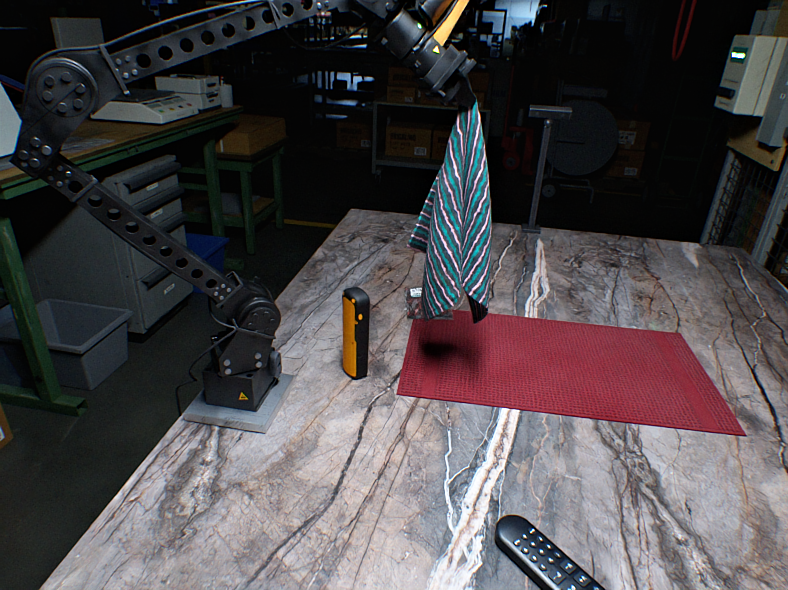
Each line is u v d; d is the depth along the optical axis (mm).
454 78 796
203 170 2794
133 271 2149
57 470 1652
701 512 740
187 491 734
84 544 652
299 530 687
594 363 1060
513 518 694
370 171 5128
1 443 1715
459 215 870
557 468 805
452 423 886
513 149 5355
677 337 1166
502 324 1183
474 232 878
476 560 659
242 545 663
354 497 739
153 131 2037
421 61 764
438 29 768
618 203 4555
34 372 1811
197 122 2318
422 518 712
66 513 1512
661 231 3955
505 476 786
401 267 1440
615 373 1032
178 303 2510
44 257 2184
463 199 898
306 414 890
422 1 734
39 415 1871
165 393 2016
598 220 4115
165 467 771
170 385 2060
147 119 2115
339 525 696
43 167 607
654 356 1093
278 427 858
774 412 948
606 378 1016
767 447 865
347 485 757
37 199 2063
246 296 816
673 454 842
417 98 4447
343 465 791
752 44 1719
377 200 4309
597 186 4911
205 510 707
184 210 3227
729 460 835
